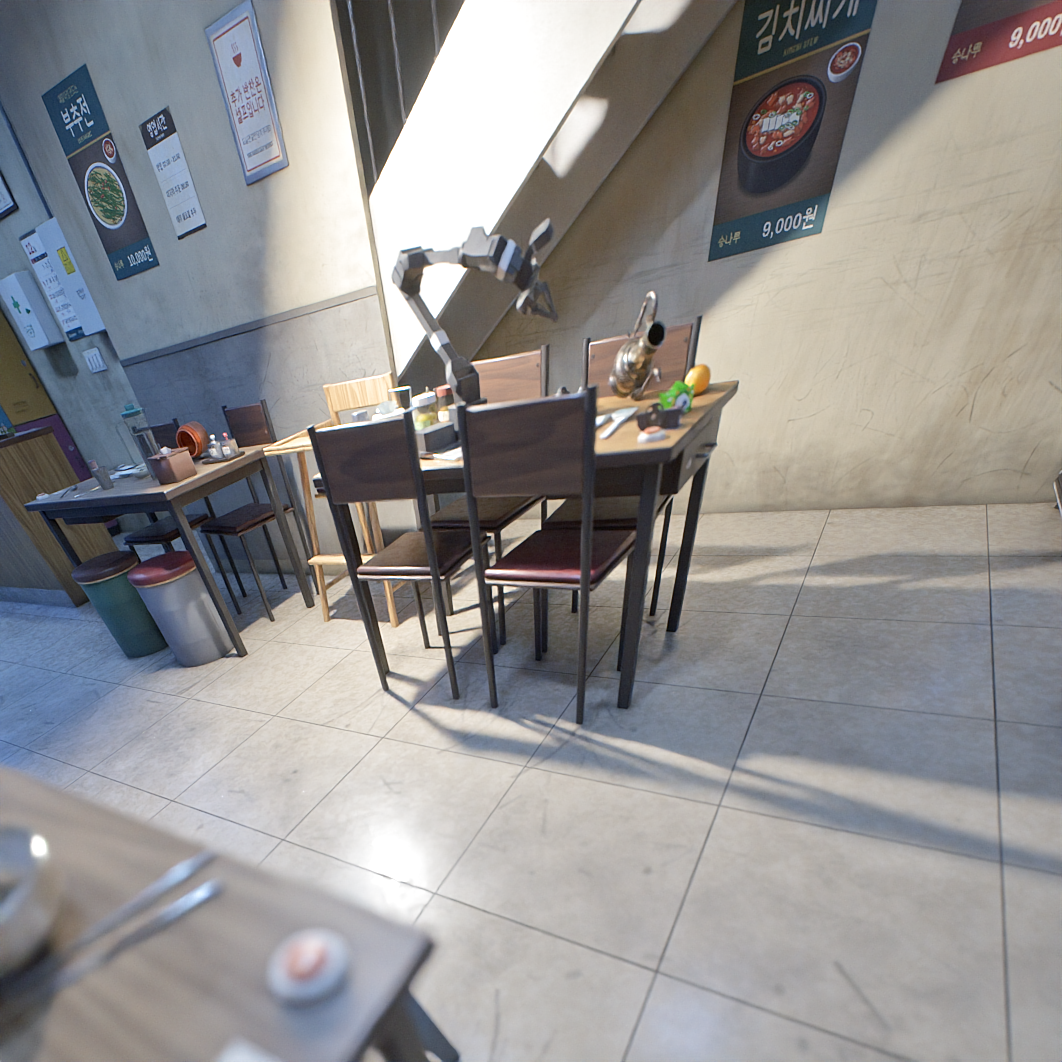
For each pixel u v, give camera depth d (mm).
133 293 2629
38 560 3640
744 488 2668
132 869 547
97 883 542
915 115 1762
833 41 1741
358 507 2704
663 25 1851
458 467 1482
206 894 496
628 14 1434
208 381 2760
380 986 399
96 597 2708
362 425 1447
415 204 1912
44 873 459
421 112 1746
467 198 1835
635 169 2130
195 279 2435
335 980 398
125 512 2358
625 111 2018
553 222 2317
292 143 1931
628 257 2308
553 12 1487
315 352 2398
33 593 4008
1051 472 2149
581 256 2377
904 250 1954
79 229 2537
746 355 2340
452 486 1568
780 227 2053
